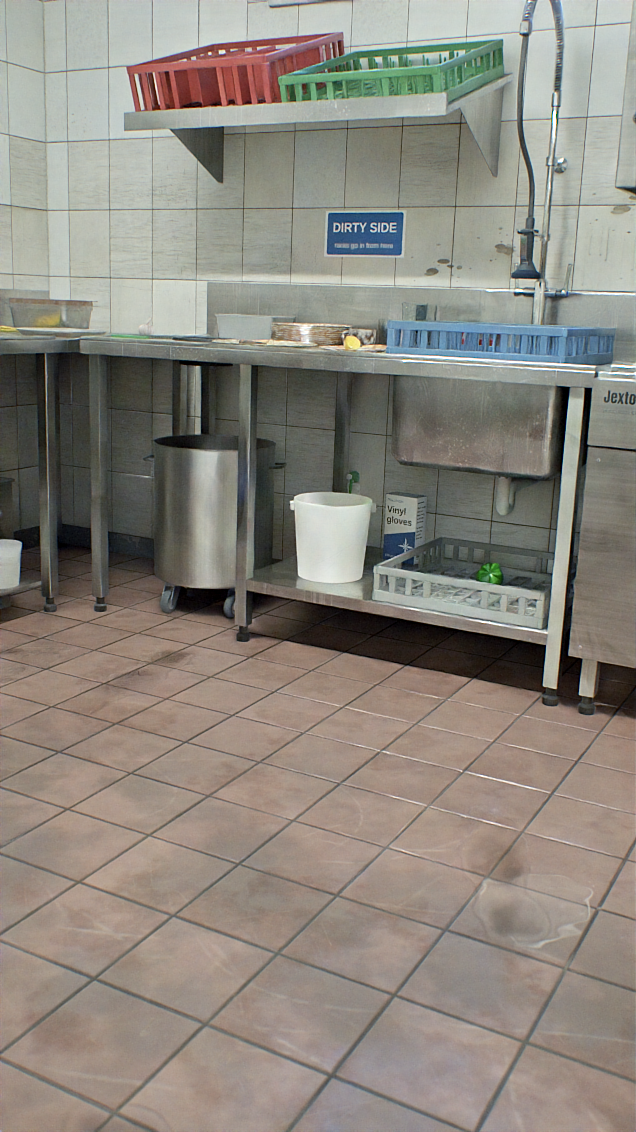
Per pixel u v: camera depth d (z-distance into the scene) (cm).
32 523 441.2
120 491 432.3
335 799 228.1
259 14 364.8
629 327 324.1
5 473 423.8
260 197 377.6
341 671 308.0
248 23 367.3
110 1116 137.8
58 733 257.1
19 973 165.8
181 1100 140.8
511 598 312.2
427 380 293.6
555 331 272.3
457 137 340.4
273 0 359.0
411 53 336.0
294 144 367.8
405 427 299.5
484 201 340.1
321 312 372.3
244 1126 136.8
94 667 303.7
